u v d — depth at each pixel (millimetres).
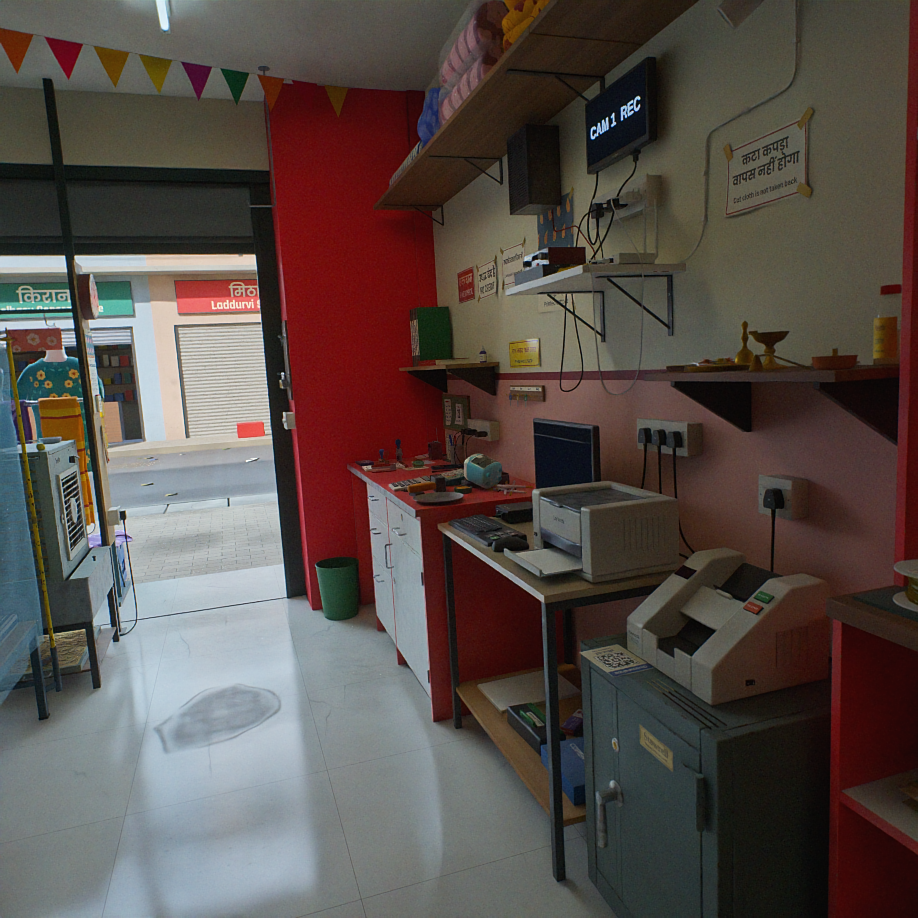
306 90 3455
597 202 2112
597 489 2001
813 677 1346
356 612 3766
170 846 1980
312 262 3685
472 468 2761
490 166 2976
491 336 3170
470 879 1787
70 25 2864
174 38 3021
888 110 1246
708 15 1654
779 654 1310
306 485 3803
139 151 3610
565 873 1790
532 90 2169
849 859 1157
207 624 3764
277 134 3564
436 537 2511
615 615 2341
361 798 2153
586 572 1723
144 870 1889
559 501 1861
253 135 3769
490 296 3136
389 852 1905
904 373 1090
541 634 2687
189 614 3942
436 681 2573
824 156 1383
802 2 1398
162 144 3639
